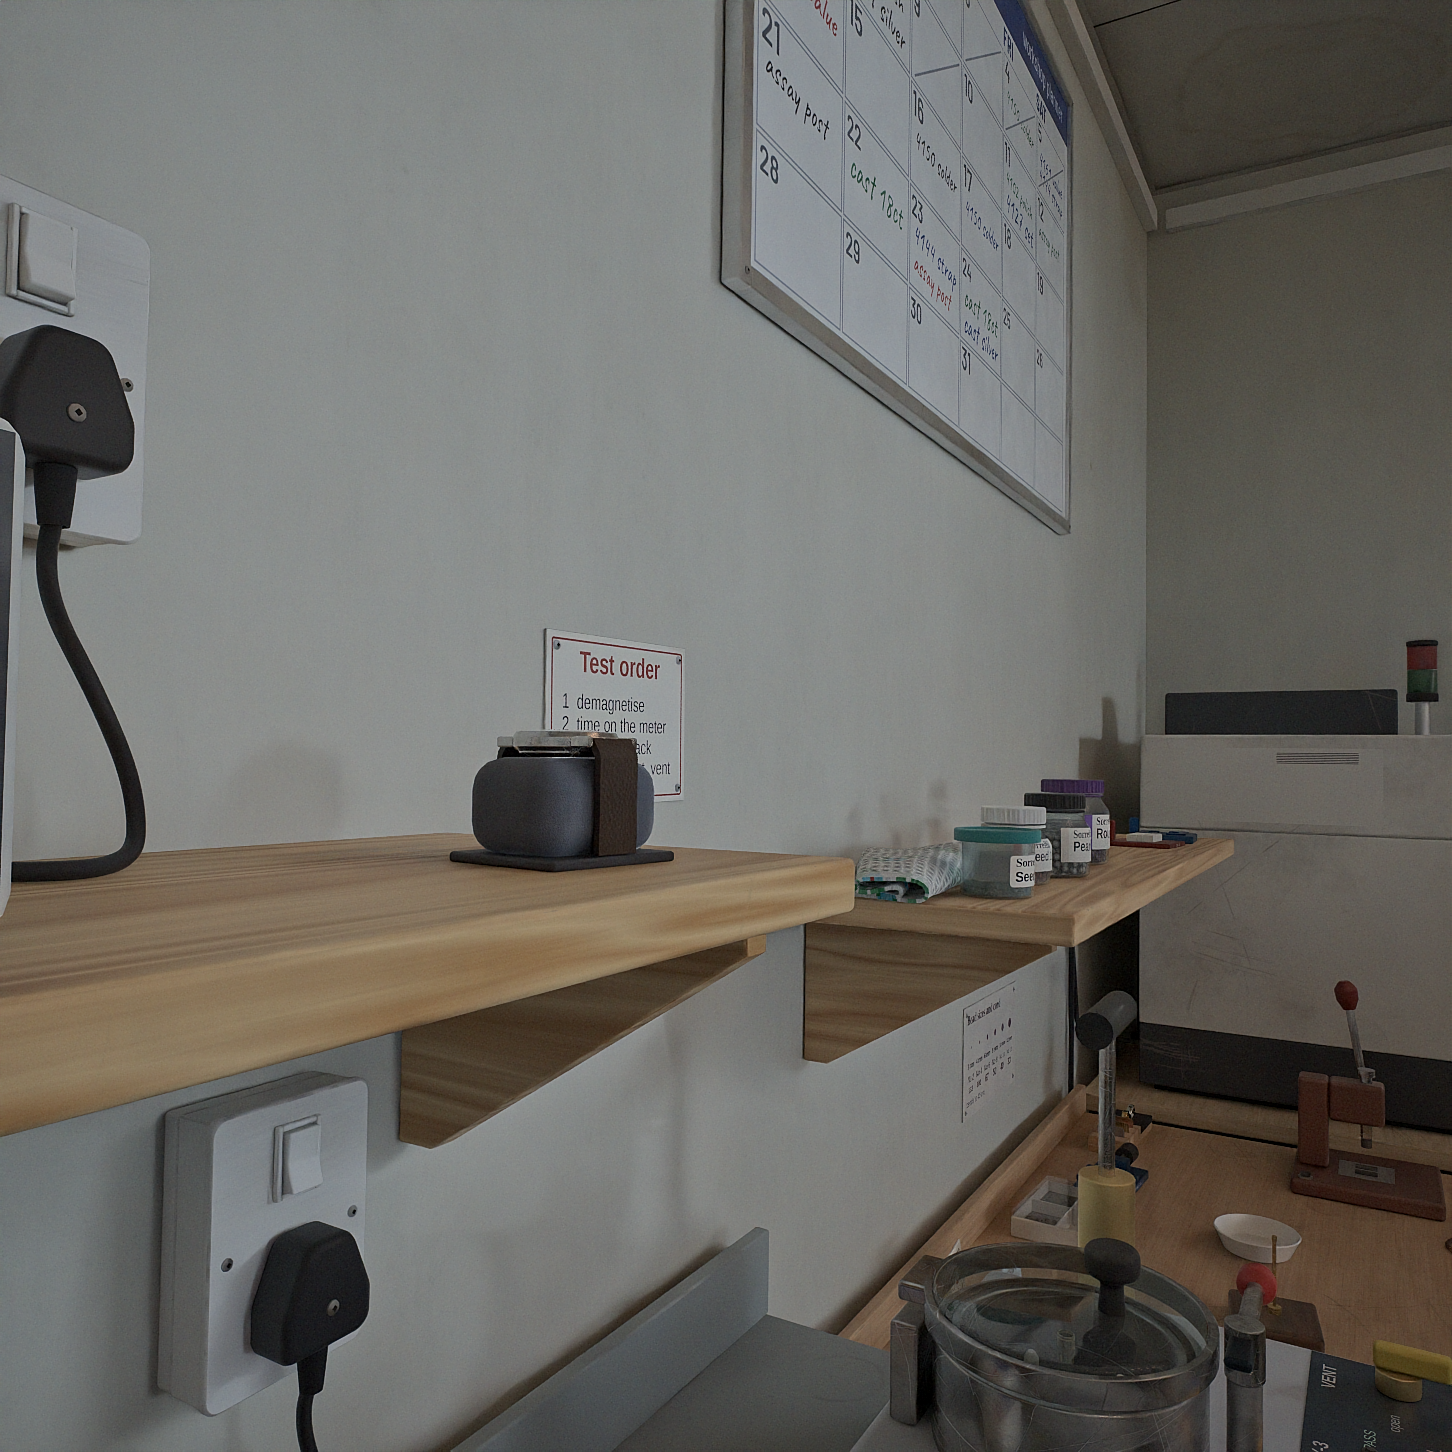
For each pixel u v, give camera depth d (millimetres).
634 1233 711
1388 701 1690
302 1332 422
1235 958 1637
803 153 897
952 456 1248
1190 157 2172
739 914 367
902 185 1085
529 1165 623
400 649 542
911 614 1137
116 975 190
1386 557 2074
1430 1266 1155
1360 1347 991
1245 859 1635
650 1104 727
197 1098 448
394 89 539
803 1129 921
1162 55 1861
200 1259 421
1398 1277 1129
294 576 489
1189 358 2264
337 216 510
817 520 946
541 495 634
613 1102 692
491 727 597
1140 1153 1480
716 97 803
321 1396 500
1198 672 2235
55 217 368
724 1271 742
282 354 484
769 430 872
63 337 346
